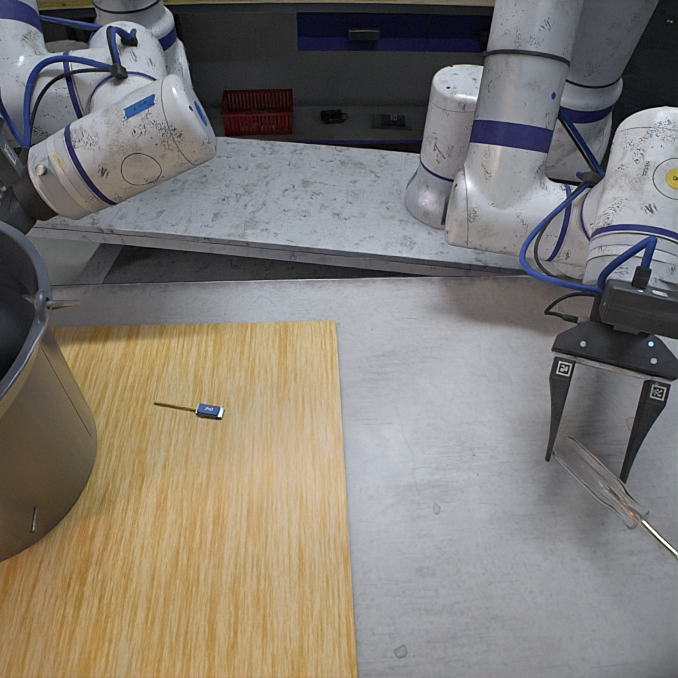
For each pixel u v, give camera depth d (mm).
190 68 2138
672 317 394
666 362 474
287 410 595
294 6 1471
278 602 466
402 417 597
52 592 464
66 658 430
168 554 490
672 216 463
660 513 528
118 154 524
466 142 941
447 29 1541
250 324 675
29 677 419
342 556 494
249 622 455
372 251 1038
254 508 522
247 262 1385
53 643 437
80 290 713
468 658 443
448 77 925
